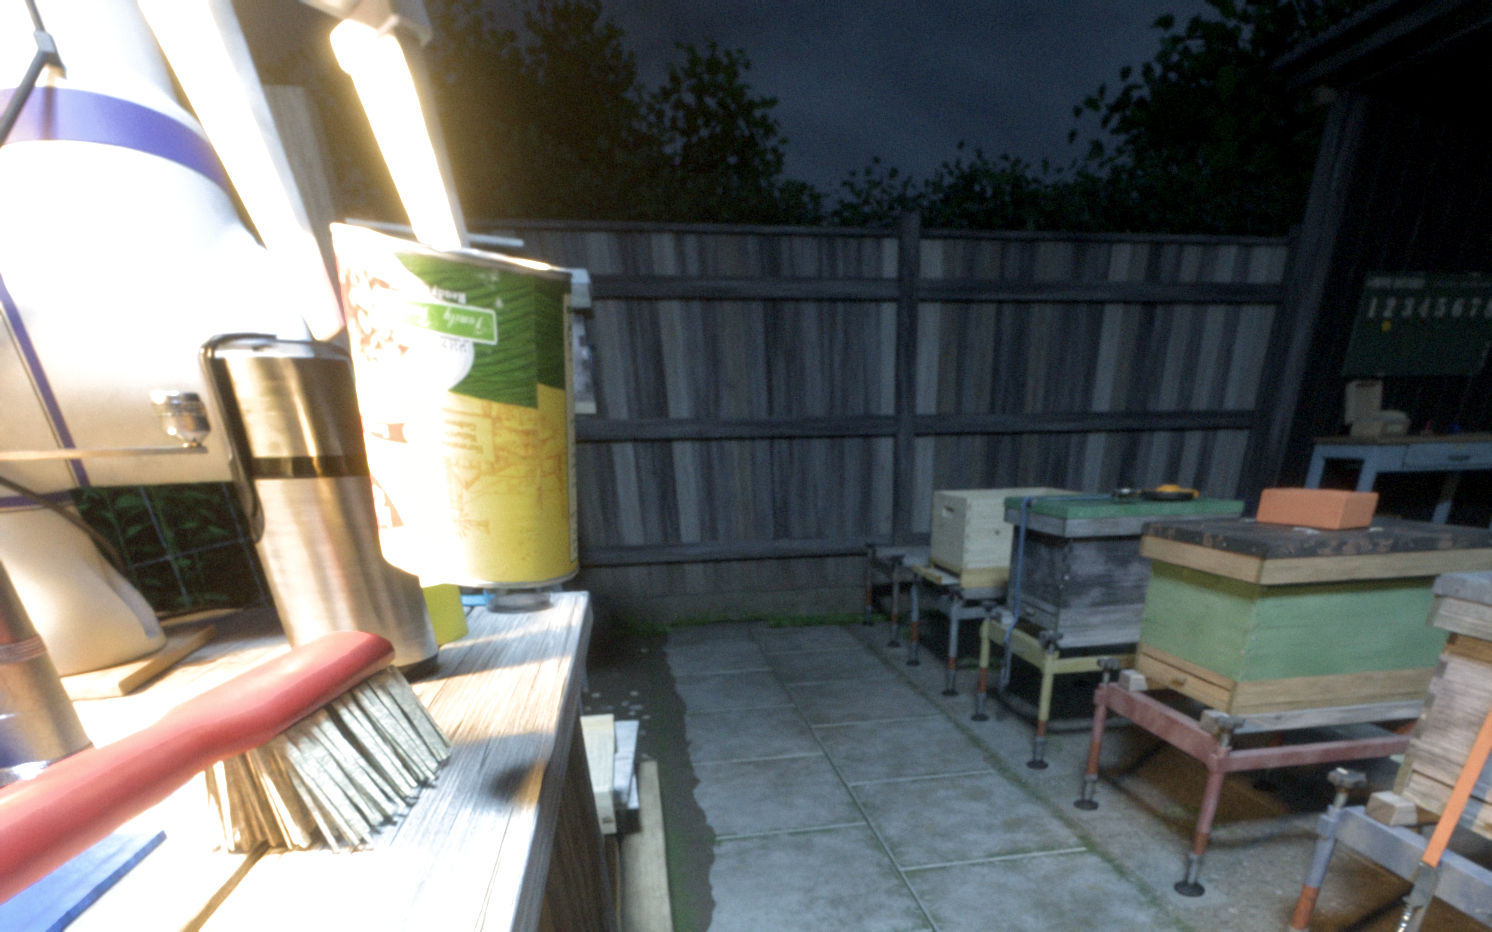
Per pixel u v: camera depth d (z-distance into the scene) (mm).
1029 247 4167
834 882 2026
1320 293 4379
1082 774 2619
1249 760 1782
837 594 4826
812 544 4637
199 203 579
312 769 344
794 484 4497
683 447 4299
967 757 2771
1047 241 4171
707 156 20371
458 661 663
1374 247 4299
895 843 2208
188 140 574
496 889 331
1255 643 1720
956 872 2060
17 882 221
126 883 341
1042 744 2631
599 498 4343
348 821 363
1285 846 2156
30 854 225
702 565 4601
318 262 276
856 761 2754
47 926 302
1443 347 4602
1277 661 1753
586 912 1009
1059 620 2498
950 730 3018
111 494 4771
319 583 549
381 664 419
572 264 3838
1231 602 1749
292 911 318
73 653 596
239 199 4157
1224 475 4954
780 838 2247
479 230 3711
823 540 4650
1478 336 4611
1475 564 1705
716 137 18997
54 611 586
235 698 324
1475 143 4153
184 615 846
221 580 6166
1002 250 4155
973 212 4908
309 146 1874
